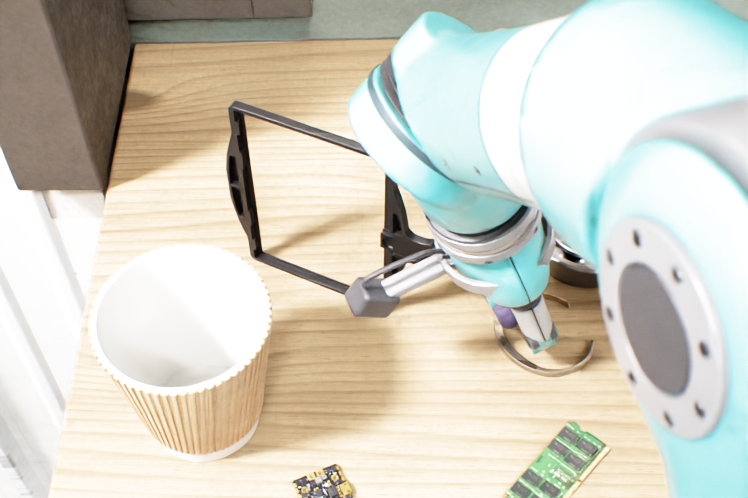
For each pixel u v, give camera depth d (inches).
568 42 11.10
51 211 33.54
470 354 27.03
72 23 27.76
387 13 34.87
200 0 33.88
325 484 25.03
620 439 25.39
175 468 25.67
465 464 25.26
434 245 24.88
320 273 28.83
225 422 23.78
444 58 15.82
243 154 25.79
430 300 28.08
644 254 8.73
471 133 13.81
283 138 31.86
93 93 29.87
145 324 25.23
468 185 15.67
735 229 7.71
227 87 33.30
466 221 19.93
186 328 26.07
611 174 9.59
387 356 27.15
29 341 39.66
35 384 42.51
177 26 35.15
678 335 8.51
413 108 16.39
